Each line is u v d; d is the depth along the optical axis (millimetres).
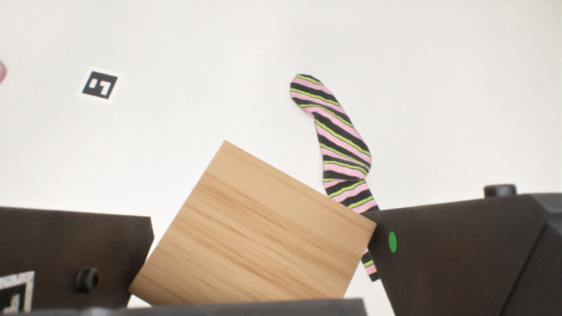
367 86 576
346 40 601
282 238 121
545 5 680
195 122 522
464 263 73
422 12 640
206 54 561
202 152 508
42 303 68
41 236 68
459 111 580
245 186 125
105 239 96
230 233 120
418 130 560
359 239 124
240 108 537
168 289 113
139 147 500
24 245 63
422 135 558
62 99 510
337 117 535
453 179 539
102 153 491
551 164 567
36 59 525
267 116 538
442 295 82
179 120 520
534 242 54
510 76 615
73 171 479
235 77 554
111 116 510
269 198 124
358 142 532
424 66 601
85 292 82
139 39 556
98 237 92
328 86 567
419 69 598
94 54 539
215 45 568
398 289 108
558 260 50
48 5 557
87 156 488
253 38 581
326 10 616
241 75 556
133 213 470
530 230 55
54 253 72
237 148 128
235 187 124
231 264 117
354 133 536
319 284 118
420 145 552
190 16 581
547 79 622
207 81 546
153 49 553
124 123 509
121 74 533
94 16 560
